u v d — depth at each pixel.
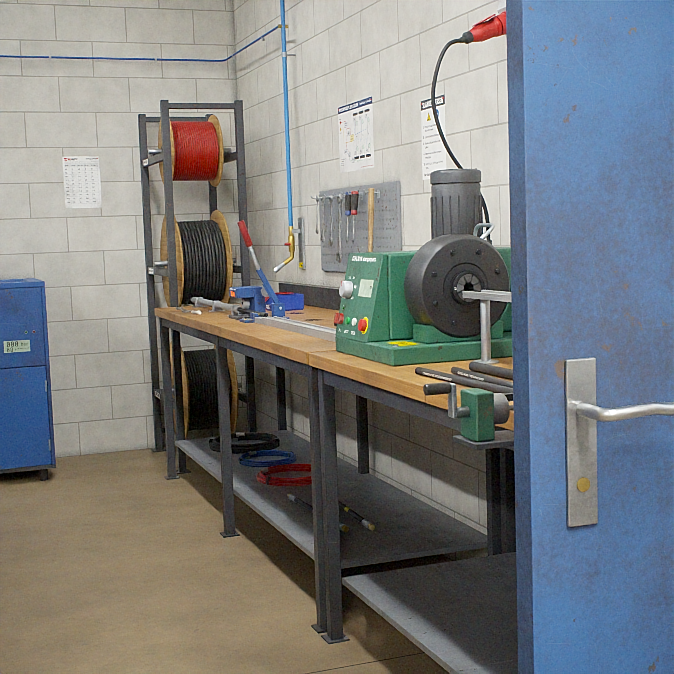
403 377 2.719
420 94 4.161
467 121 3.814
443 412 2.527
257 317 4.534
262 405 6.529
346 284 3.264
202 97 6.533
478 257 3.032
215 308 5.295
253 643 3.401
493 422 2.086
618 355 1.302
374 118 4.604
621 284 1.295
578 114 1.259
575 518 1.295
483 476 3.878
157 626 3.578
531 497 1.282
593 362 1.285
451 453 4.113
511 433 2.155
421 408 2.643
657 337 1.316
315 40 5.228
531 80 1.237
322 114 5.204
